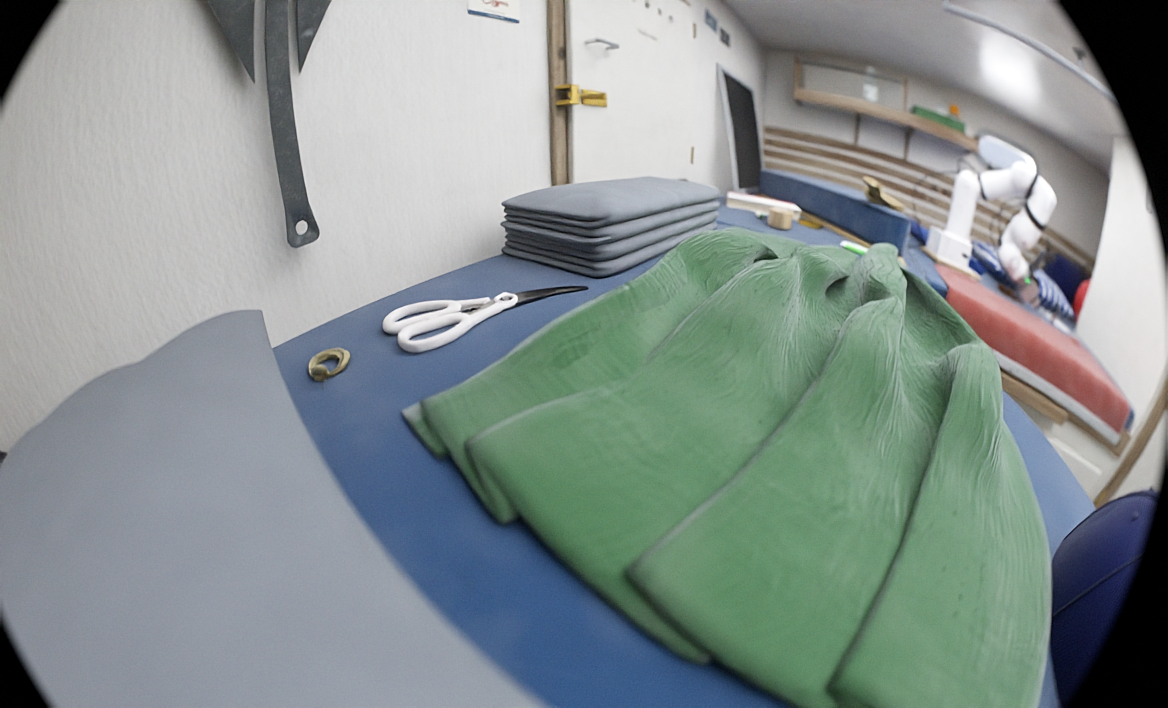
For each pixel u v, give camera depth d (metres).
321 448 0.207
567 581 0.143
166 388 0.113
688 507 0.165
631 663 0.111
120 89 0.107
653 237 0.462
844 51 0.894
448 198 0.495
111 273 0.181
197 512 0.065
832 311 0.343
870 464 0.170
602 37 0.518
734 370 0.246
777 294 0.271
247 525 0.072
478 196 0.532
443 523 0.168
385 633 0.062
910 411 0.197
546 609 0.132
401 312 0.351
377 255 0.448
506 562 0.151
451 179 0.485
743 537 0.142
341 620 0.059
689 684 0.100
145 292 0.224
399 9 0.302
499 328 0.332
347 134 0.347
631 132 0.688
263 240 0.323
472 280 0.435
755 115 1.236
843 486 0.160
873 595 0.107
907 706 0.055
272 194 0.310
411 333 0.316
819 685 0.082
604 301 0.273
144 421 0.086
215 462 0.084
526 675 0.108
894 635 0.083
